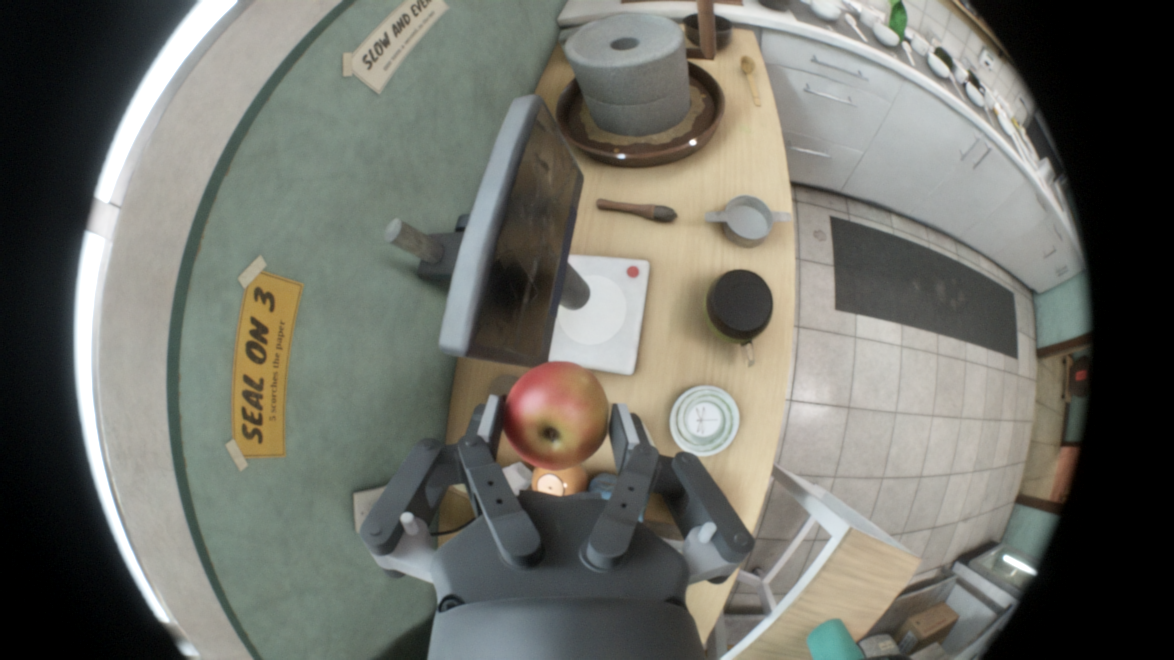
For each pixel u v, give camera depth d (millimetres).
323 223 274
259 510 192
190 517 87
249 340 201
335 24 159
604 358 464
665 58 334
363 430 371
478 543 85
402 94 317
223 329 169
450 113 419
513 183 183
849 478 971
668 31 342
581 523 99
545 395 160
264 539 186
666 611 53
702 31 303
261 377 218
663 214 471
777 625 381
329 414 315
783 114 789
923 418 870
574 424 159
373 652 295
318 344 296
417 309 458
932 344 896
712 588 382
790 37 471
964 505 616
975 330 766
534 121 188
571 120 556
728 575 92
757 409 414
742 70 477
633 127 478
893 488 873
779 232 437
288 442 251
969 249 802
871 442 962
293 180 217
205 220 124
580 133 544
